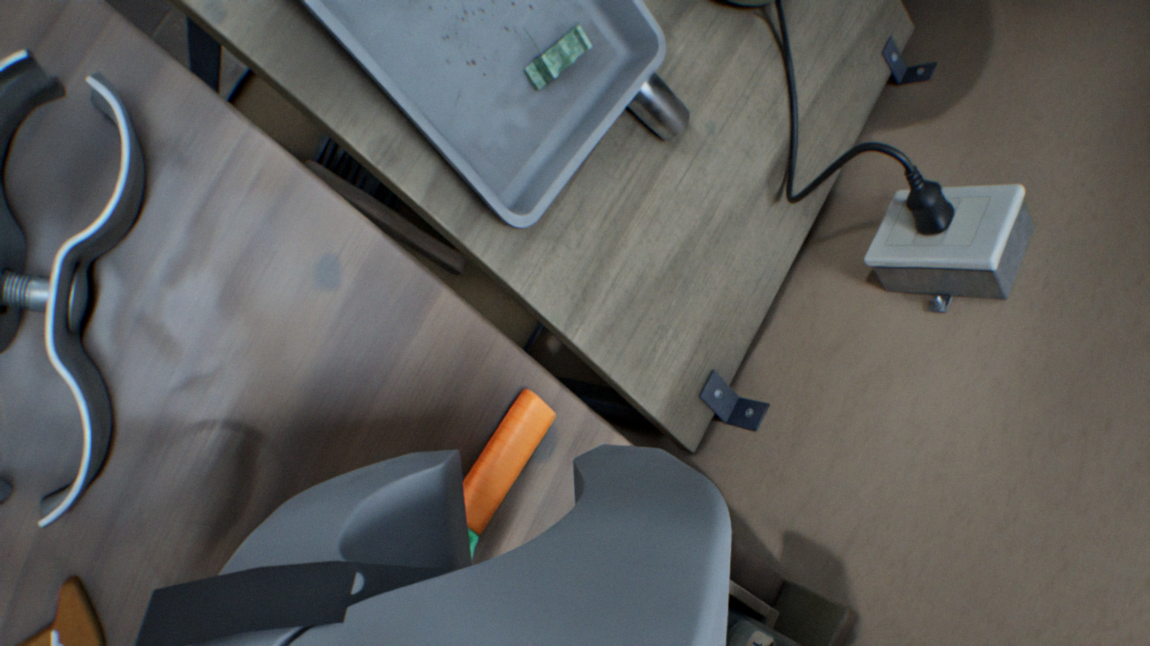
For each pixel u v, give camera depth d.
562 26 0.424
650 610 0.080
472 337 0.287
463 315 0.283
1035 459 0.387
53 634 0.201
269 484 0.249
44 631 0.201
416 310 0.270
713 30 0.497
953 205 0.462
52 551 0.202
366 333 0.260
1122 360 0.369
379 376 0.267
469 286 0.828
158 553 0.228
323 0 0.332
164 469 0.223
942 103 0.580
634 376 0.530
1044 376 0.404
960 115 0.556
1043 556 0.361
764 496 0.531
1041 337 0.416
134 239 0.199
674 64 0.485
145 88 0.188
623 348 0.519
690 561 0.090
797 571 0.479
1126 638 0.311
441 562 0.137
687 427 0.573
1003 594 0.369
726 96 0.519
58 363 0.162
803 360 0.565
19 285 0.160
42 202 0.176
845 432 0.501
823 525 0.480
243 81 0.611
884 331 0.516
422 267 0.268
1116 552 0.332
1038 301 0.428
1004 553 0.379
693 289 0.545
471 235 0.429
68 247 0.156
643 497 0.109
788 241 0.594
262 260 0.229
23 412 0.187
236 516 0.244
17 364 0.183
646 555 0.091
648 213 0.504
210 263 0.218
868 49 0.602
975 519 0.401
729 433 0.590
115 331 0.202
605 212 0.482
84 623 0.209
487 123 0.412
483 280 0.837
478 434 0.299
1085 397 0.378
